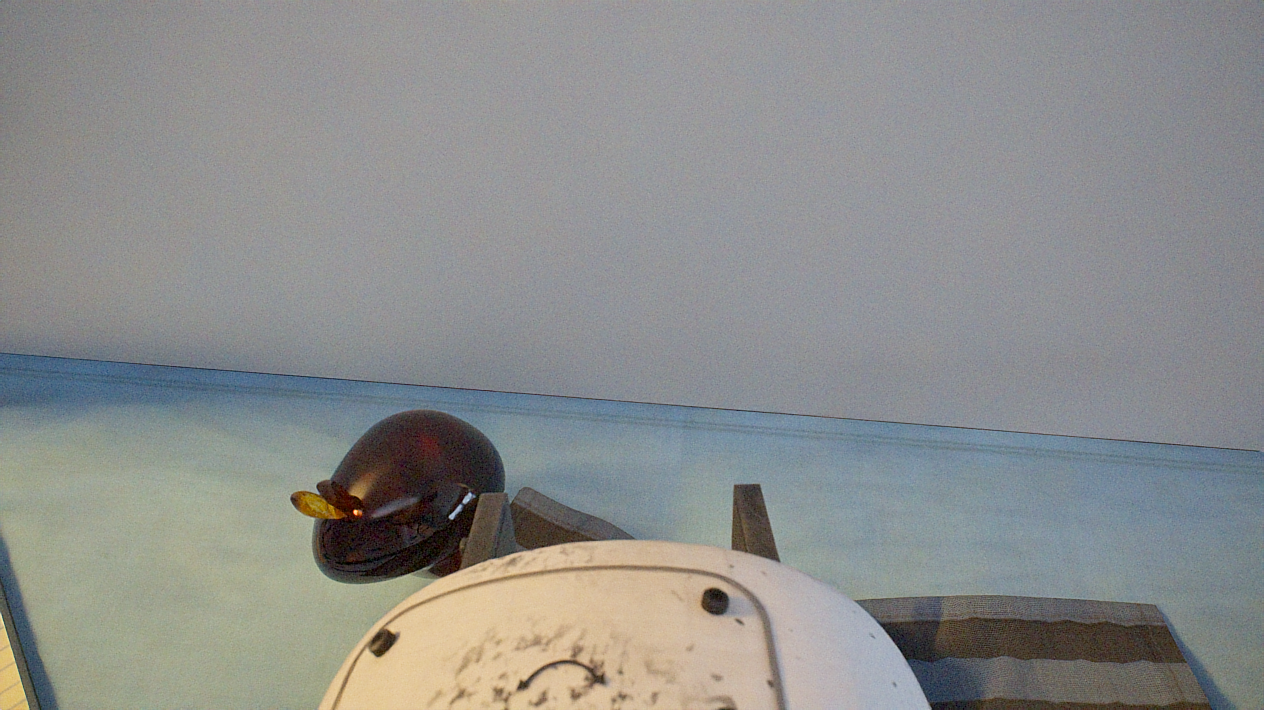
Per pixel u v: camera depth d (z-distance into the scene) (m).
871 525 0.298
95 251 0.274
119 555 0.293
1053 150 0.196
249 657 0.271
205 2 0.183
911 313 0.259
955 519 0.299
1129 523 0.298
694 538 0.295
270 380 0.339
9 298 0.307
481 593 0.079
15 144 0.231
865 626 0.082
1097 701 0.259
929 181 0.209
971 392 0.298
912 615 0.275
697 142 0.205
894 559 0.290
